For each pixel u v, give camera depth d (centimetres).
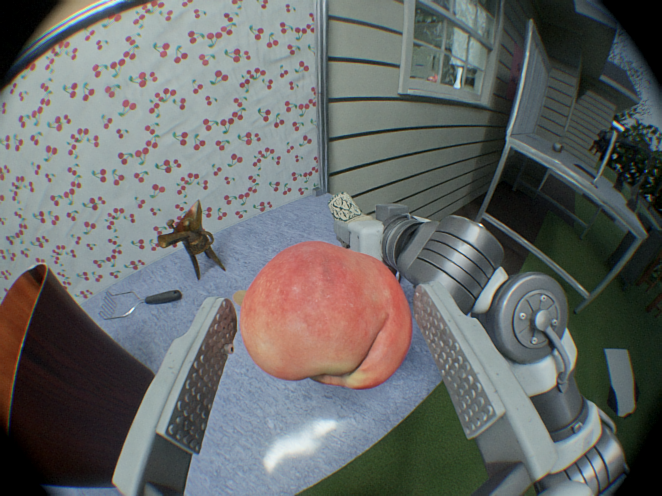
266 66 45.4
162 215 53.2
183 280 54.1
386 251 24.5
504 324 12.6
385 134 90.2
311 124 65.1
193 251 47.1
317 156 74.4
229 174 59.8
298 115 60.6
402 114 87.8
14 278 21.1
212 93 42.5
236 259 59.9
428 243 18.2
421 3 52.1
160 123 39.1
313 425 31.8
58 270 34.8
